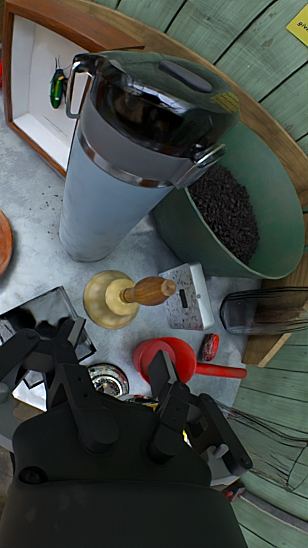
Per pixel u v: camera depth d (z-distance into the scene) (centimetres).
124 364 28.9
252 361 35.8
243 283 42.0
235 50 26.3
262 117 34.8
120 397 16.5
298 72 24.4
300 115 31.7
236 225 40.4
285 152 38.9
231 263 26.0
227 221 39.3
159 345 31.4
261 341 36.6
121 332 29.8
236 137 36.7
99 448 5.8
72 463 5.1
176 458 7.0
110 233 18.8
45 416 6.4
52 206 29.0
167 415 8.8
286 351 83.5
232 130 35.3
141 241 34.0
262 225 43.1
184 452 7.5
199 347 34.6
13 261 25.4
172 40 27.3
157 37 27.2
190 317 27.8
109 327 28.6
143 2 21.8
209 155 9.6
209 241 25.0
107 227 17.4
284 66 24.8
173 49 28.8
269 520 37.5
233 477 7.3
